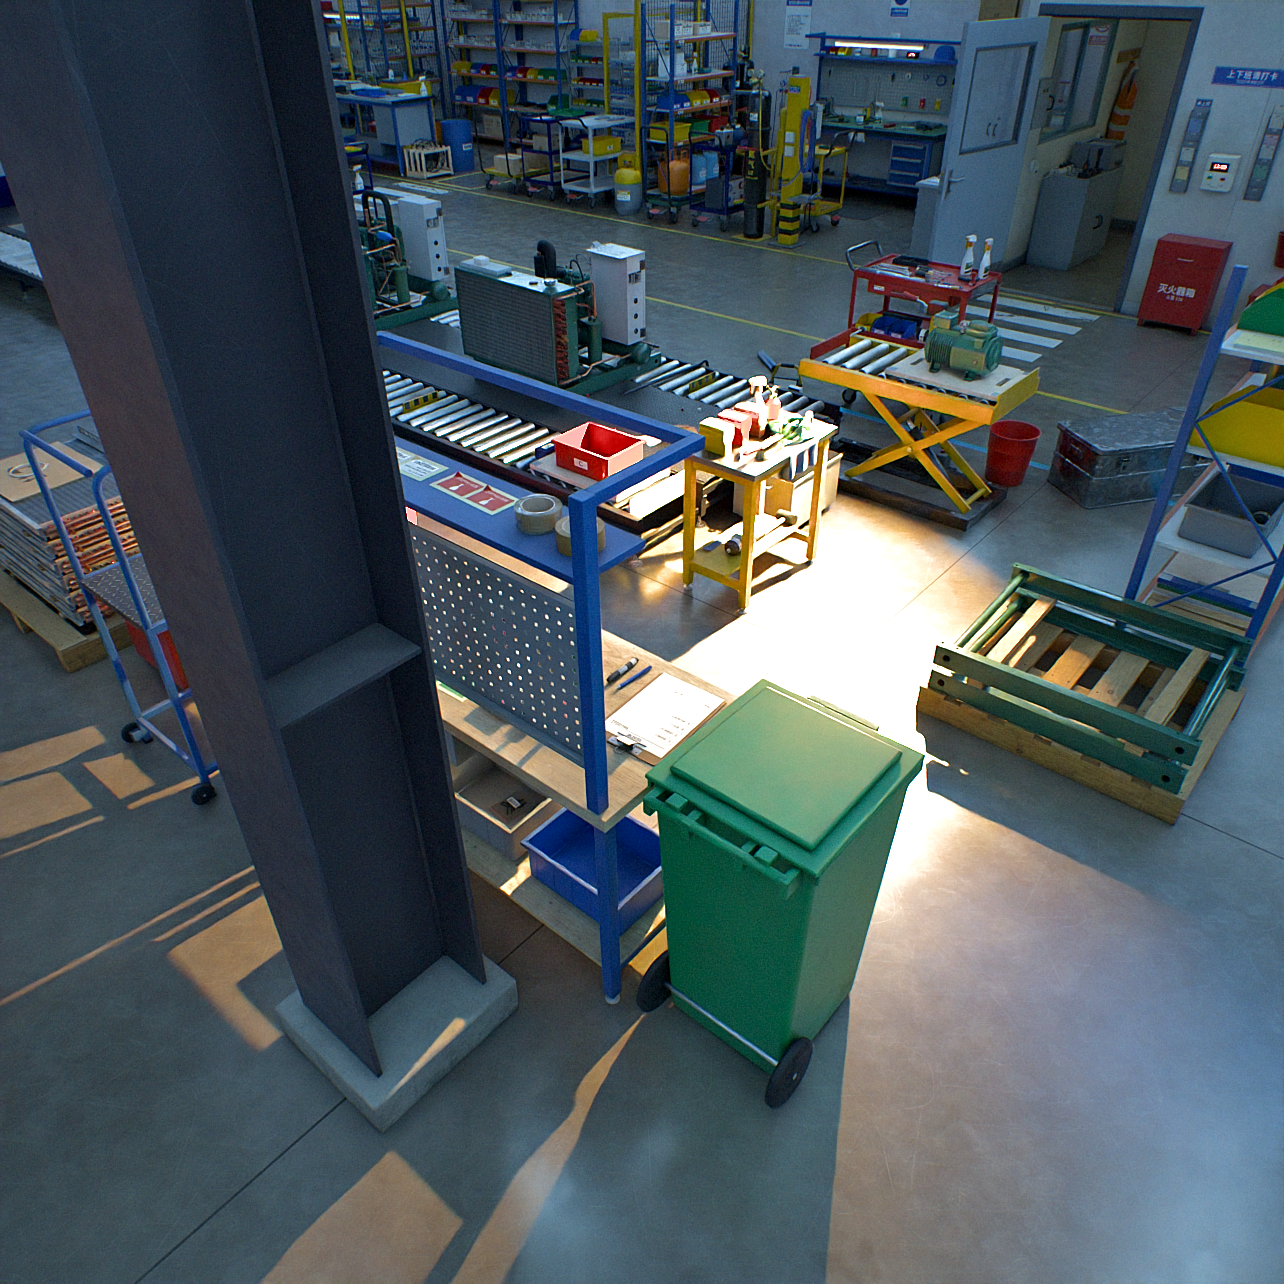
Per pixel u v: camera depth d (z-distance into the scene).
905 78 11.162
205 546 1.624
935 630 4.378
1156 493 5.354
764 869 2.081
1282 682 4.053
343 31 13.719
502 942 3.028
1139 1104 2.592
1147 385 6.759
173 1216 2.383
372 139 13.456
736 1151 2.500
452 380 6.209
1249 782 3.575
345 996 2.369
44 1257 2.311
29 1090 2.649
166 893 3.197
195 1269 2.287
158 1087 2.653
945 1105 2.594
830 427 4.437
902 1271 2.272
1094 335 7.621
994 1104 2.595
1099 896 3.155
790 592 4.643
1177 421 5.383
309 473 1.875
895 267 6.130
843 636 4.346
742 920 2.352
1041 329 7.749
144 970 2.957
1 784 3.622
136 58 1.393
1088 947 2.996
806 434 4.309
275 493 1.834
